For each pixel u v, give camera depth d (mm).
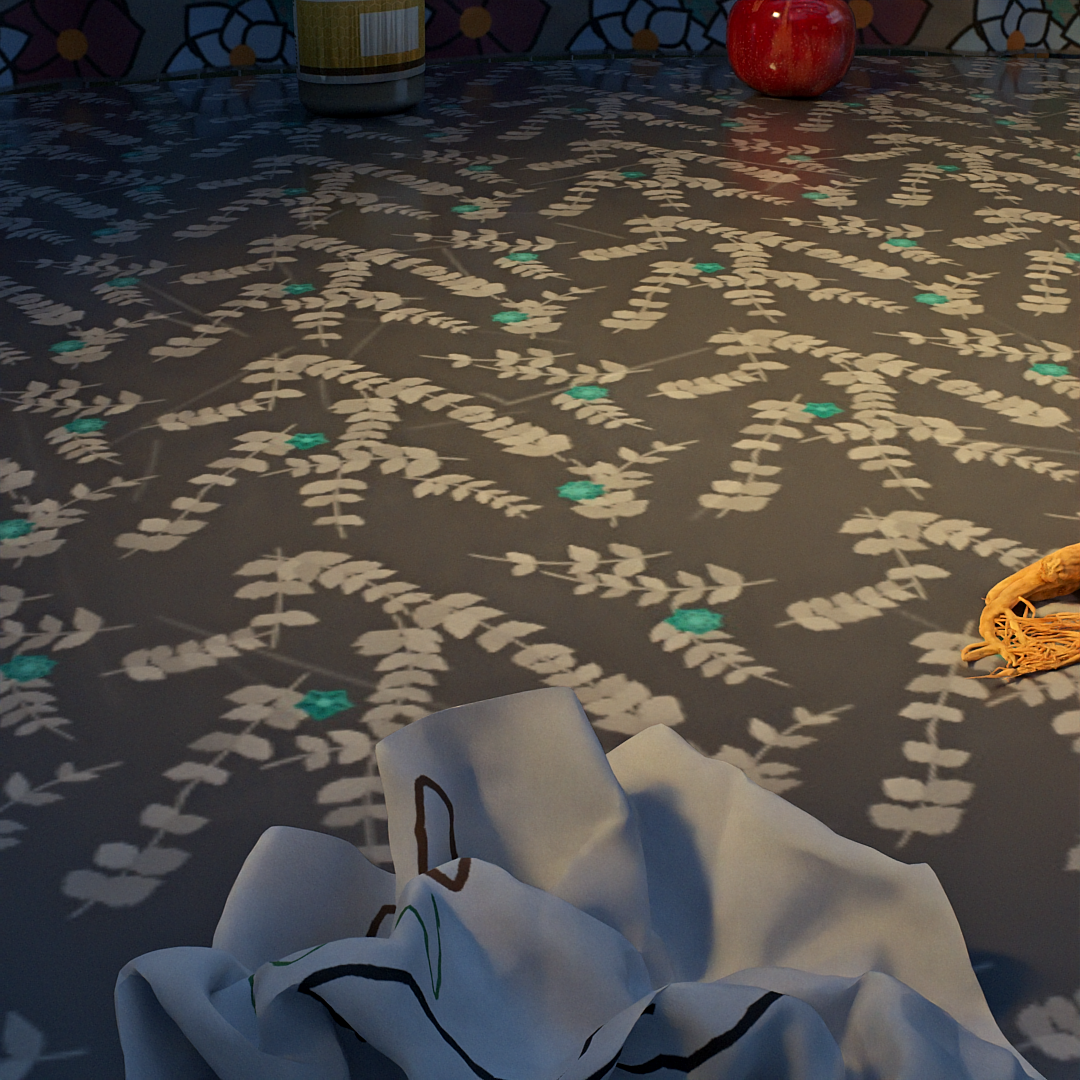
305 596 505
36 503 566
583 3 1293
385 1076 287
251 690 457
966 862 384
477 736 343
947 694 451
